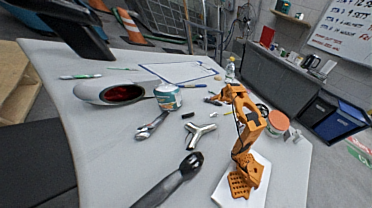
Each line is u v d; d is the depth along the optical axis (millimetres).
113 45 1675
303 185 392
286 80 1472
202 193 290
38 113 911
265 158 407
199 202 279
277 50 1997
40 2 412
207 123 433
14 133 515
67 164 473
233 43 2702
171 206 266
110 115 367
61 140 516
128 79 402
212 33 3123
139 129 333
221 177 322
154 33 2249
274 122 453
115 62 540
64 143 511
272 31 1652
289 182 380
